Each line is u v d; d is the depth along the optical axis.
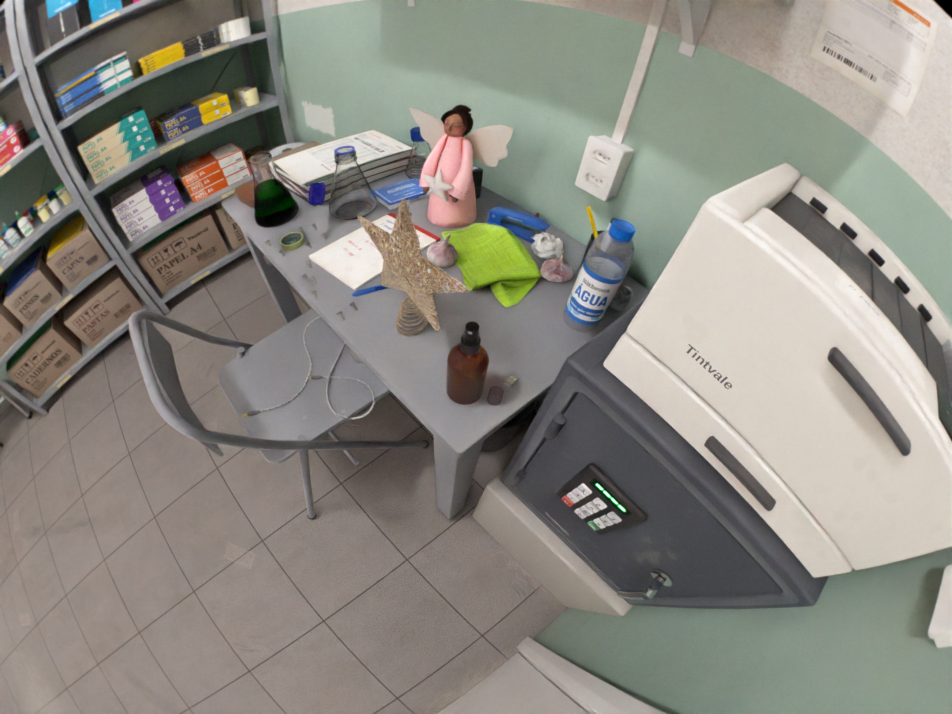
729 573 0.379
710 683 0.327
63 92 0.391
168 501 1.129
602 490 0.486
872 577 0.231
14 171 0.541
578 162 0.610
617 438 0.409
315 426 0.829
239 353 0.885
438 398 0.549
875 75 0.117
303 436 0.798
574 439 0.483
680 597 0.523
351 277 0.643
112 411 1.262
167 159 1.188
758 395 0.249
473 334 0.421
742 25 0.205
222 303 1.556
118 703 0.714
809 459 0.234
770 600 0.332
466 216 0.718
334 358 0.914
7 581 0.786
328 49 0.763
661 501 0.413
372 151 0.778
